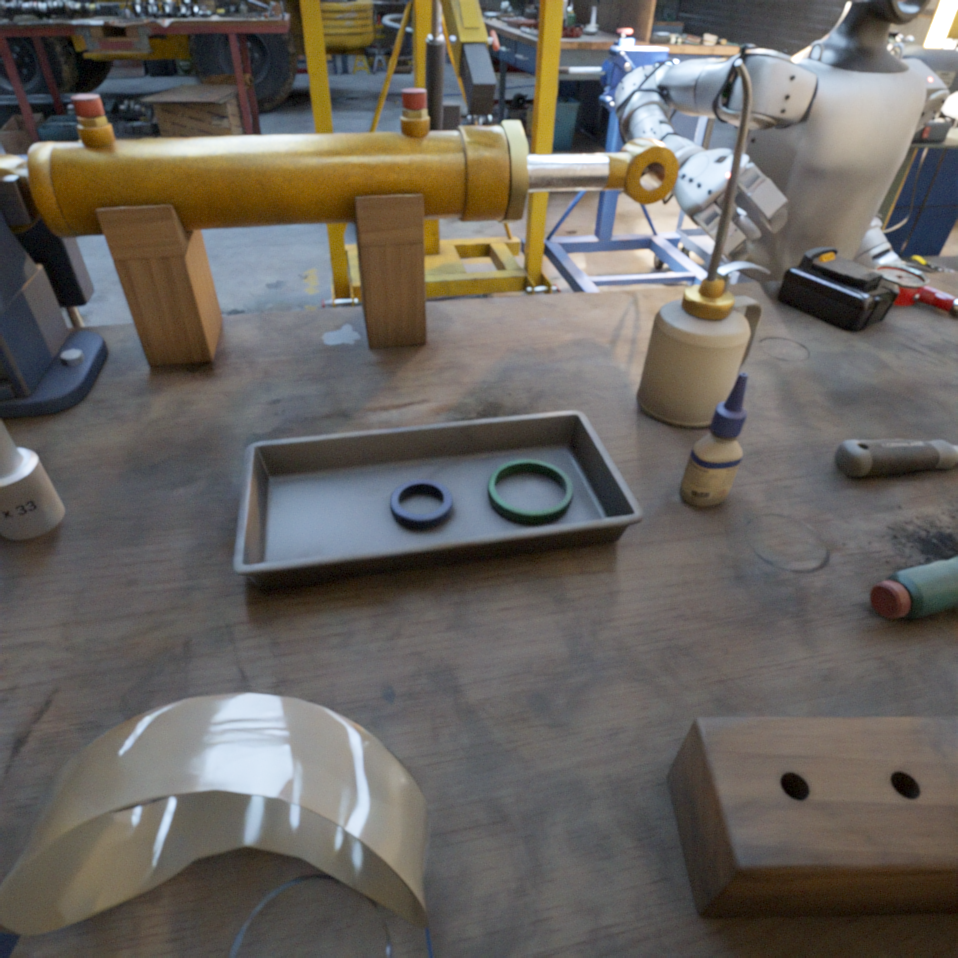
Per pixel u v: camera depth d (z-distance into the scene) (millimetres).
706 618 379
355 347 629
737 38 7352
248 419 528
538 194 2408
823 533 438
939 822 234
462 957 246
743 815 235
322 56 1995
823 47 745
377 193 543
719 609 384
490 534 388
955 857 224
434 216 579
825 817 235
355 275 2537
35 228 578
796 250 864
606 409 553
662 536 432
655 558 416
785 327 690
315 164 523
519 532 390
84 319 2610
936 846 227
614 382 589
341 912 257
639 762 309
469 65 1511
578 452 487
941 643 368
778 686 344
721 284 483
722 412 413
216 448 496
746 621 378
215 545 415
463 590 391
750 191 703
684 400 517
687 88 812
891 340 674
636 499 462
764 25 6872
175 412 533
